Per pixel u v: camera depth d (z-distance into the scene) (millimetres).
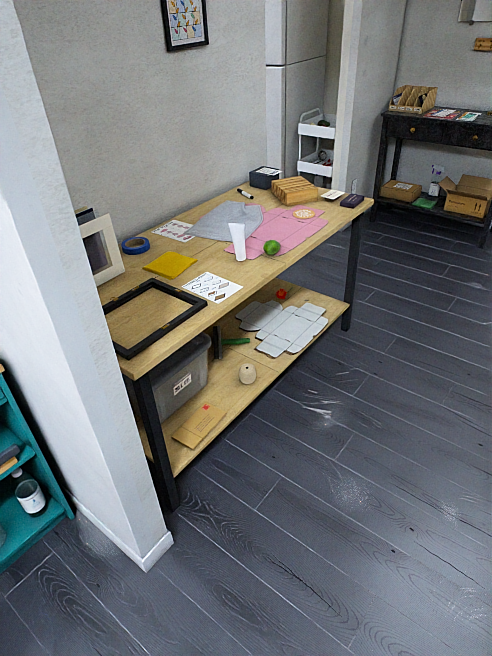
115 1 1545
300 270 3179
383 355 2427
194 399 1954
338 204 2119
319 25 3437
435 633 1393
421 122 3135
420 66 3306
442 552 1587
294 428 2057
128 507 1364
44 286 879
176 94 1884
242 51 2093
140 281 1638
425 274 3063
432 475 1833
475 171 3429
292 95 3478
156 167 1936
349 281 2403
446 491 1773
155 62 1751
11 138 736
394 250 3351
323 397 2202
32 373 1211
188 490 1827
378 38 3031
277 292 2565
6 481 1794
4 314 1098
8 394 1329
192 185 2143
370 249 3379
